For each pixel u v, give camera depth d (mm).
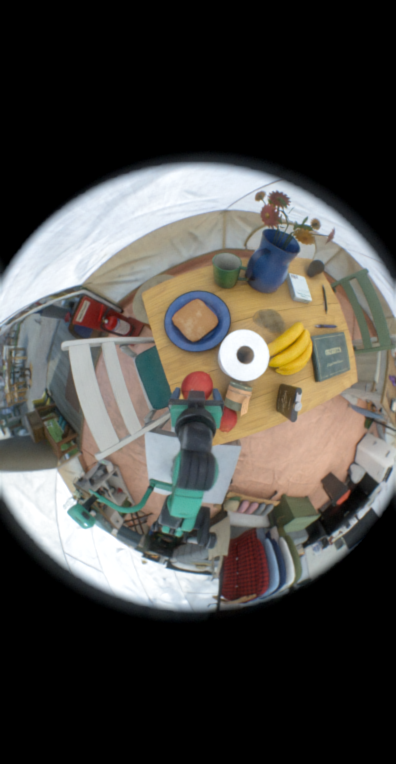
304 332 270
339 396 923
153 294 379
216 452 542
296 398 272
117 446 379
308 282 292
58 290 297
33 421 901
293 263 286
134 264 673
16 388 1351
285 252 148
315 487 1089
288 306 327
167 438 562
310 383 352
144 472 1336
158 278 694
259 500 1014
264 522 1002
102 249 279
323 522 793
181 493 110
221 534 611
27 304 132
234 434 408
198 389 264
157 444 575
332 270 544
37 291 140
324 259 490
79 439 1462
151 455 590
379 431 620
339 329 298
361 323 260
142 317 744
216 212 370
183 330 365
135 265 688
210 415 175
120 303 1026
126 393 461
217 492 578
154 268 816
